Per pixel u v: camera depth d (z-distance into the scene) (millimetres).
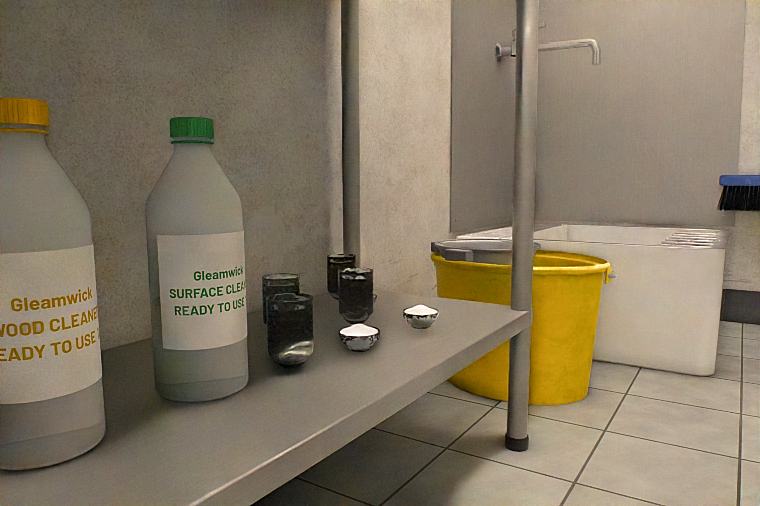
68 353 381
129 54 699
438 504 734
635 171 1785
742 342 1459
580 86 1851
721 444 887
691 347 1206
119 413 474
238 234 509
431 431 955
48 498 342
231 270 501
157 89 736
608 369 1263
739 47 1593
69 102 640
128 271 718
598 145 1840
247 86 868
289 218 967
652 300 1240
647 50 1728
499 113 1719
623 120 1789
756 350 1386
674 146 1716
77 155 653
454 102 1458
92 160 668
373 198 1179
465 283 1098
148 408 485
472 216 1596
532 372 1053
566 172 1906
